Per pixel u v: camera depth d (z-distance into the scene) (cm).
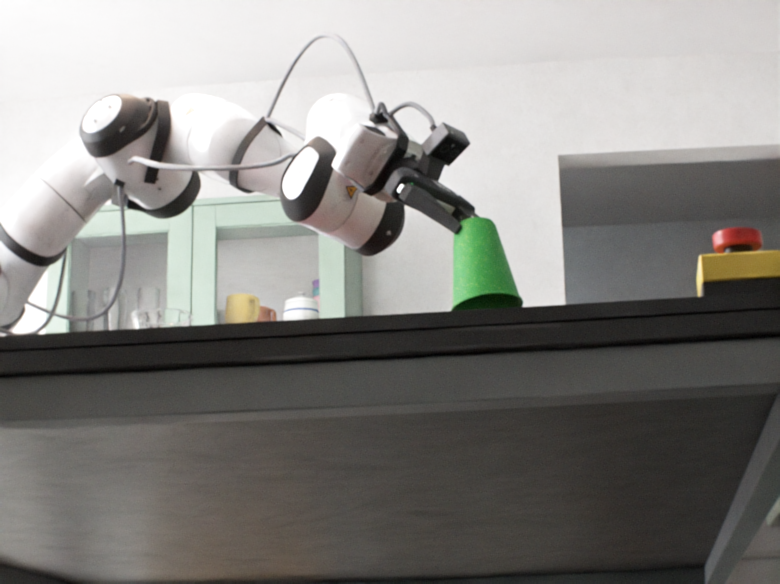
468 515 209.0
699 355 116.4
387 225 211.0
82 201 235.8
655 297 591.4
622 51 445.5
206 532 222.9
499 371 118.4
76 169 235.3
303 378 120.5
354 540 234.2
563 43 440.1
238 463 165.5
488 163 446.8
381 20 424.1
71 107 467.5
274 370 121.0
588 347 118.0
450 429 148.7
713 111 442.8
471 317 118.6
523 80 452.1
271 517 207.6
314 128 208.6
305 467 168.6
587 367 117.4
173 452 158.7
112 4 409.6
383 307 439.7
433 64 453.2
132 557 255.4
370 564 269.0
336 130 204.6
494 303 188.9
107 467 167.5
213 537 228.7
